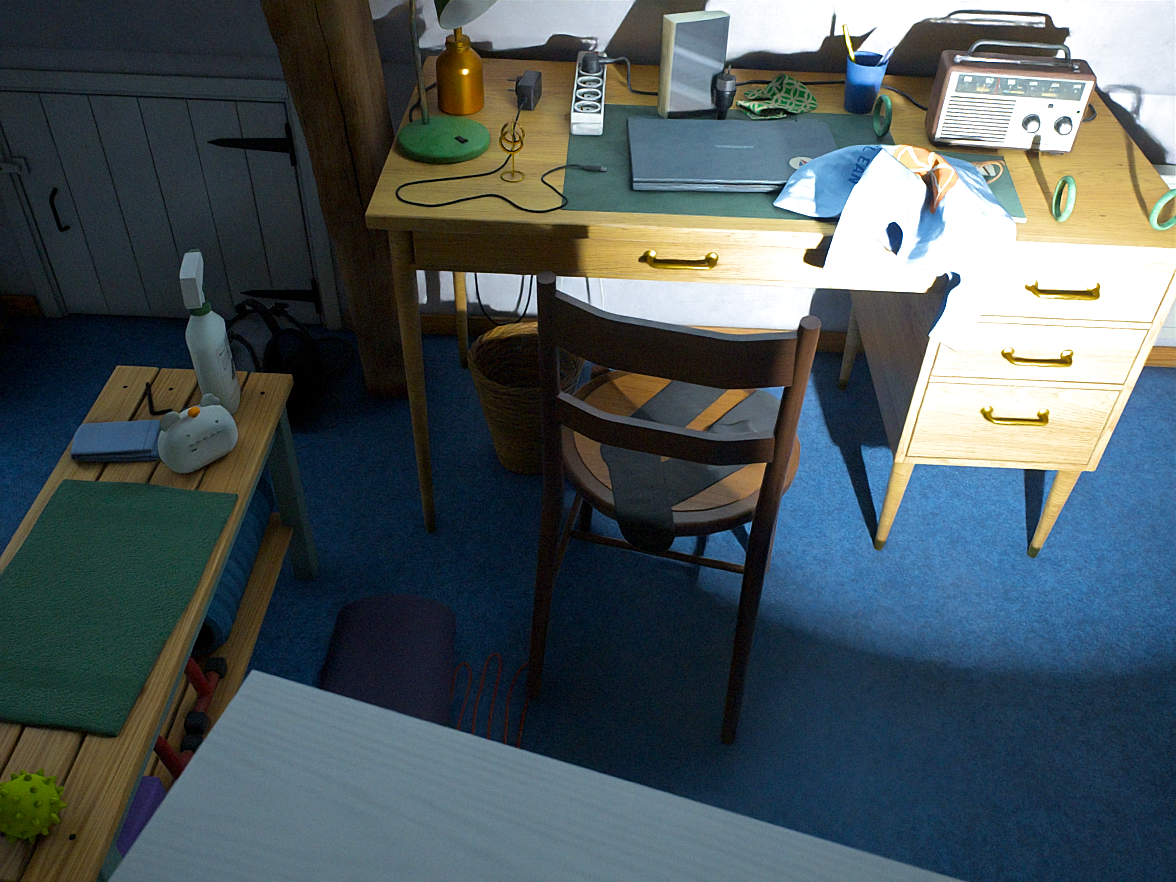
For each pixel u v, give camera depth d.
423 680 1.794
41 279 2.639
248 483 1.639
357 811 0.712
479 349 2.227
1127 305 1.750
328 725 0.761
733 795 1.759
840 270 1.645
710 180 1.731
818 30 2.038
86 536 1.538
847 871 0.690
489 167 1.792
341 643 1.854
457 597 2.060
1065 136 1.854
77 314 2.729
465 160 1.803
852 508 2.274
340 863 0.685
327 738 0.753
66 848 1.190
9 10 2.107
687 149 1.808
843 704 1.899
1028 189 1.786
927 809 1.750
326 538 2.167
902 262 1.628
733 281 1.754
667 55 1.881
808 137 1.856
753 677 1.938
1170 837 1.724
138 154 2.418
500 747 0.751
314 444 2.380
